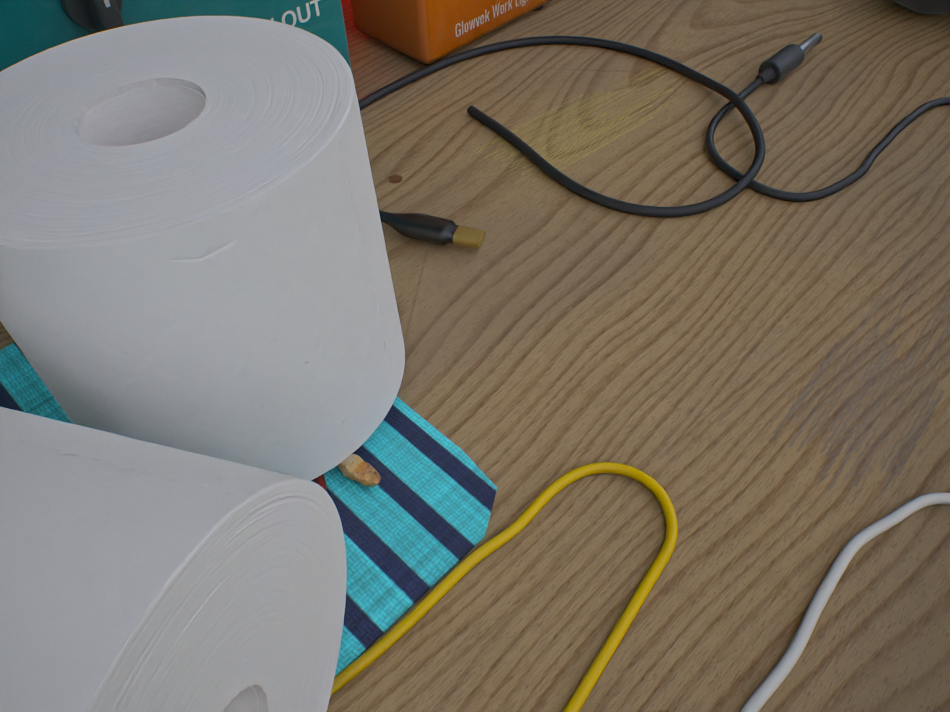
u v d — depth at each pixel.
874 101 0.430
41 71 0.244
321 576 0.192
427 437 0.289
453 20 0.450
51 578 0.123
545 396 0.302
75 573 0.123
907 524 0.263
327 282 0.227
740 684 0.230
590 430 0.291
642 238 0.360
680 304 0.332
